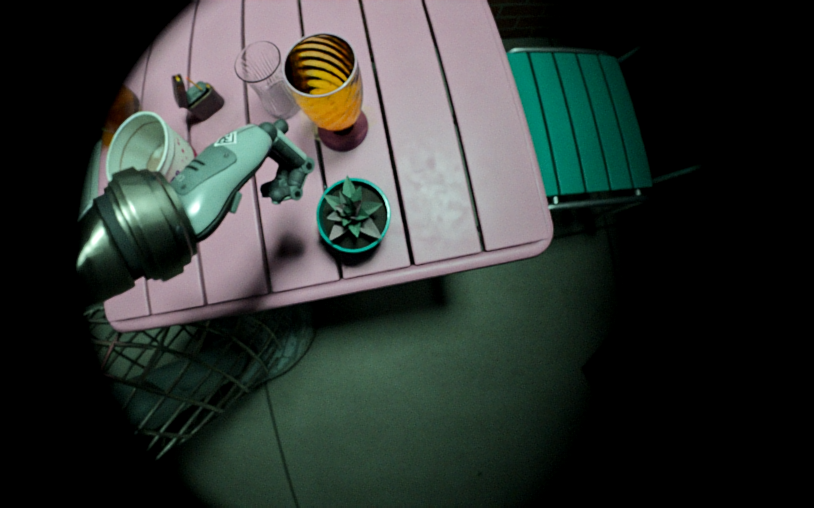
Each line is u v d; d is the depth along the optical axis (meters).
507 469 1.045
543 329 1.083
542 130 0.672
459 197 0.384
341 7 0.404
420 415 1.061
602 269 1.100
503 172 0.386
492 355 1.077
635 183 0.665
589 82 0.683
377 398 1.065
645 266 1.101
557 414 1.060
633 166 0.668
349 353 1.076
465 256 0.385
